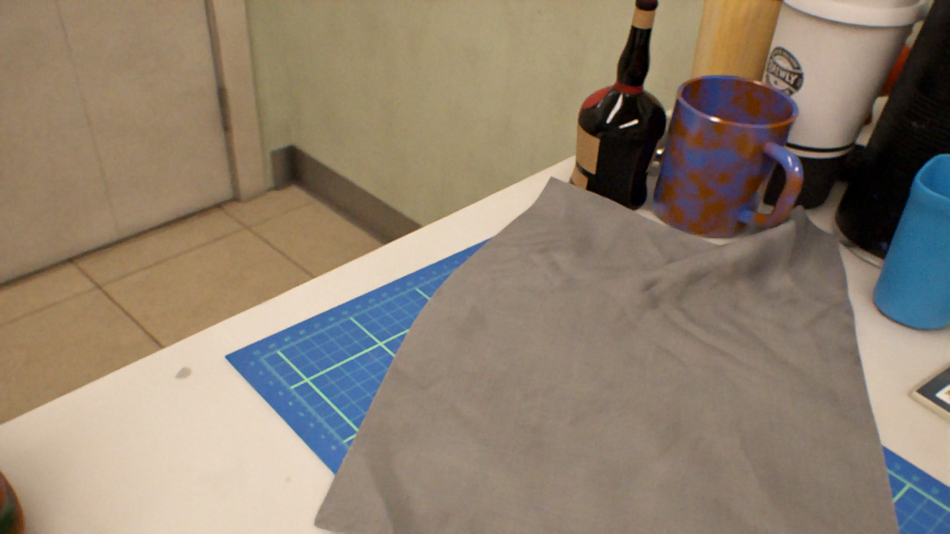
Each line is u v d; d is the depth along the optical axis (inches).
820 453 17.41
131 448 16.41
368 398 17.76
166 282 65.00
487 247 22.42
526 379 18.49
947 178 20.67
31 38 55.36
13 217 60.75
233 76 66.89
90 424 16.82
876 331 20.95
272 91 71.07
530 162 54.72
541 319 19.77
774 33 23.51
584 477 16.44
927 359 20.24
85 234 65.57
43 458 16.09
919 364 20.07
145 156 65.74
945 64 19.92
